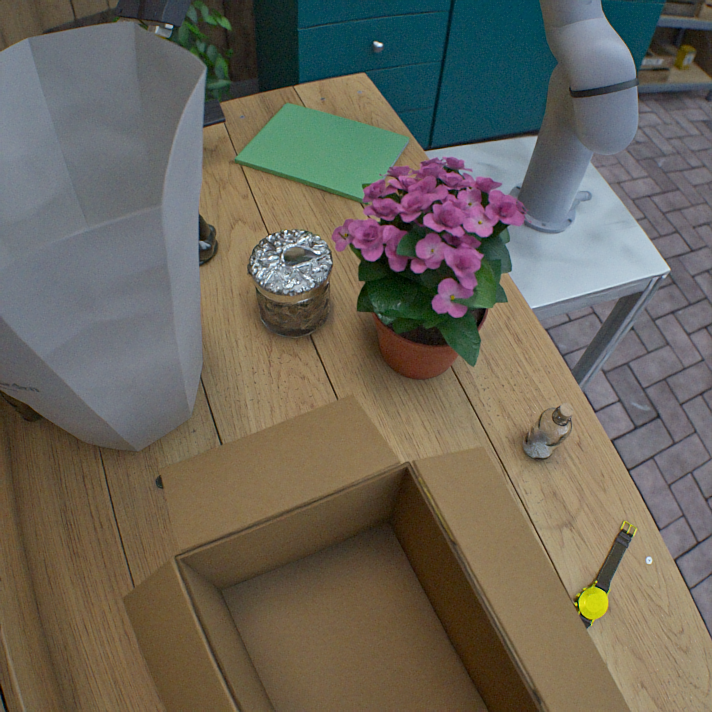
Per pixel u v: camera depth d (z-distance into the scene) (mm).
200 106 394
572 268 945
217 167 878
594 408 1722
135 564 573
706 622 1383
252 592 566
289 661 532
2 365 389
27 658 452
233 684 374
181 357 535
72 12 1608
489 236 543
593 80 642
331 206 844
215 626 426
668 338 1877
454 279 535
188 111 364
